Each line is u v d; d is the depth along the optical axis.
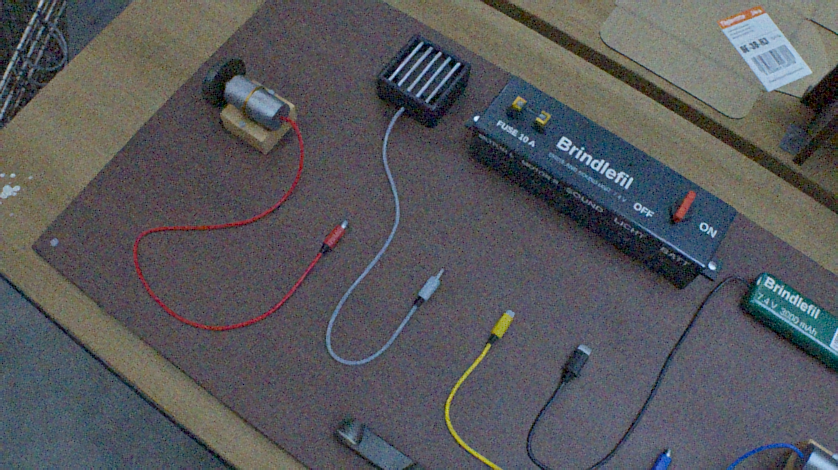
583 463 0.691
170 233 0.773
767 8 0.920
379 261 0.766
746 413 0.711
